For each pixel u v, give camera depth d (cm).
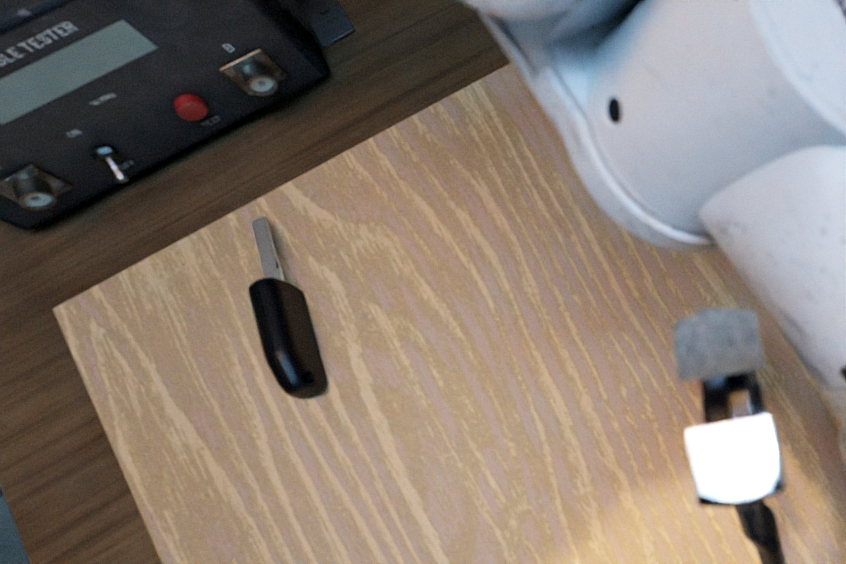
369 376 44.0
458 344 44.5
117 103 42.2
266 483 42.4
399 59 49.8
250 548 41.5
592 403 43.6
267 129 48.4
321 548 41.5
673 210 24.4
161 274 45.7
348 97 49.0
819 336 23.6
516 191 47.1
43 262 46.1
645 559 41.3
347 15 50.7
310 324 44.4
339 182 47.3
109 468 42.8
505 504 42.1
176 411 43.5
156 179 47.5
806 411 43.4
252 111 47.4
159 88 42.9
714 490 20.5
